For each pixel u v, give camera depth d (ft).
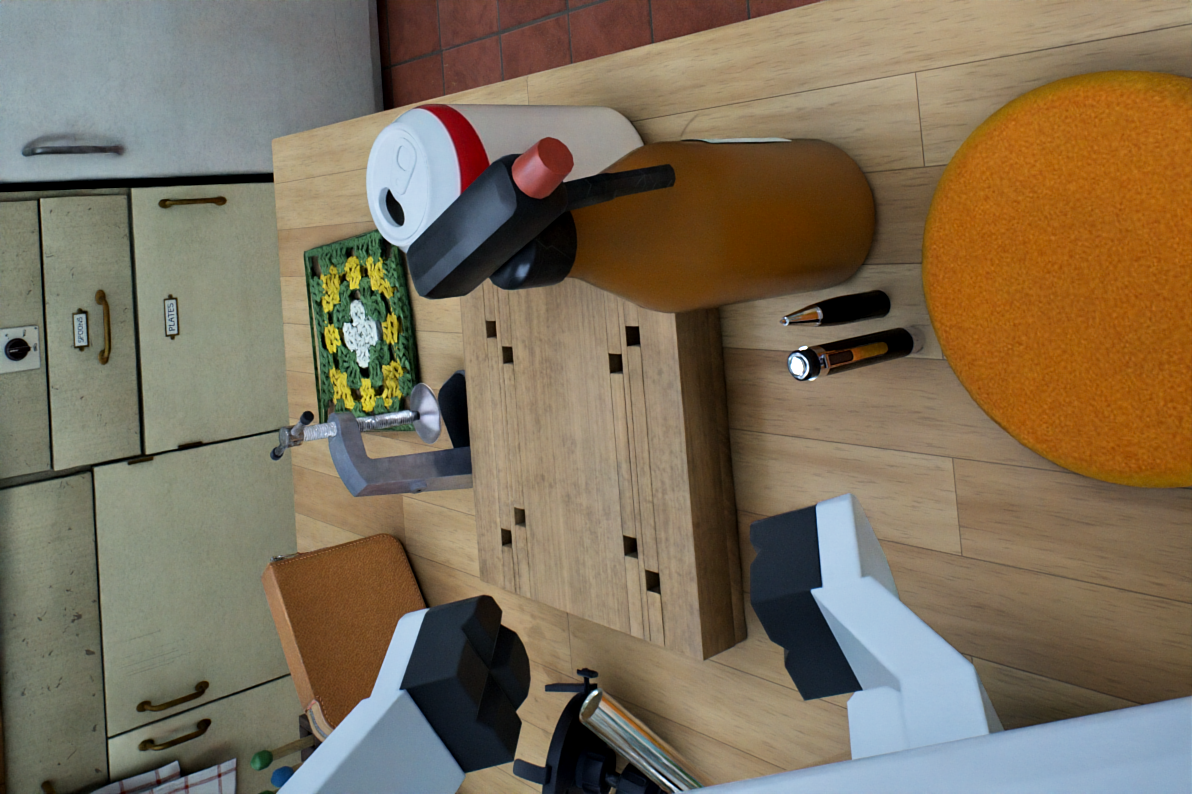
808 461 1.705
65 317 6.188
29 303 6.078
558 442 2.012
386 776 0.486
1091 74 1.290
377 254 2.688
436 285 1.251
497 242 1.177
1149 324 1.229
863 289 1.618
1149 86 1.227
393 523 2.701
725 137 1.822
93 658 6.120
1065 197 1.299
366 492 2.204
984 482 1.476
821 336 1.680
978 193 1.385
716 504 1.792
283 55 7.215
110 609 6.195
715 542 1.782
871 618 0.405
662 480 1.802
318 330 2.955
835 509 0.467
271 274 6.999
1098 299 1.272
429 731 0.504
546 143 1.119
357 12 7.604
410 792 0.493
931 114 1.524
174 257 6.611
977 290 1.390
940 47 1.511
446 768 0.508
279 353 6.984
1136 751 0.290
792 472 1.730
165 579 6.403
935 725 0.352
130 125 6.535
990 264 1.375
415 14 7.639
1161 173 1.215
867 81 1.604
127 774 6.172
